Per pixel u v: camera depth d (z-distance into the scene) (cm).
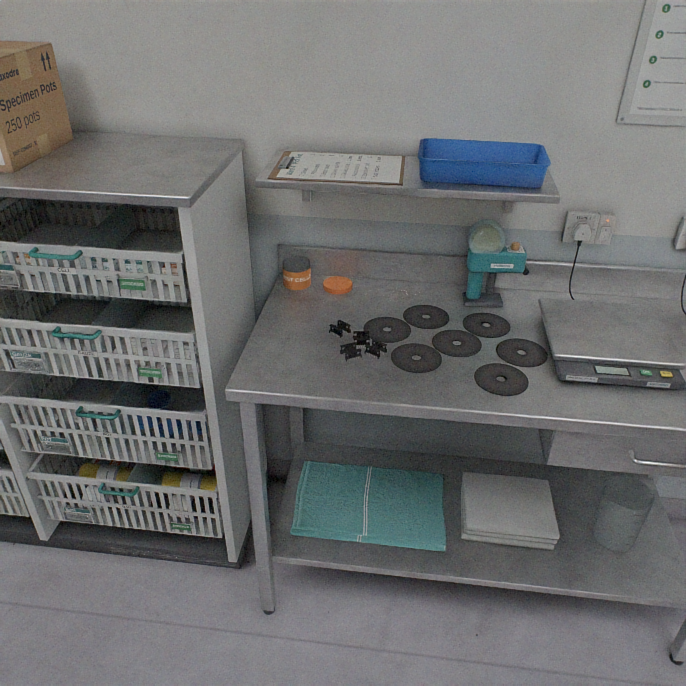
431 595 201.3
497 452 222.1
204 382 163.7
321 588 203.0
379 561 182.7
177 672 179.8
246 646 186.5
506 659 183.9
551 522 186.4
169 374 170.4
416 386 144.9
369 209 178.6
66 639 187.7
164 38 160.4
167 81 166.1
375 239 183.4
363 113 164.3
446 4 148.3
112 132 175.7
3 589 201.6
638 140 159.4
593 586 176.5
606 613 196.6
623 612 196.9
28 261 159.3
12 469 194.8
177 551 207.7
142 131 174.4
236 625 192.0
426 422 218.7
